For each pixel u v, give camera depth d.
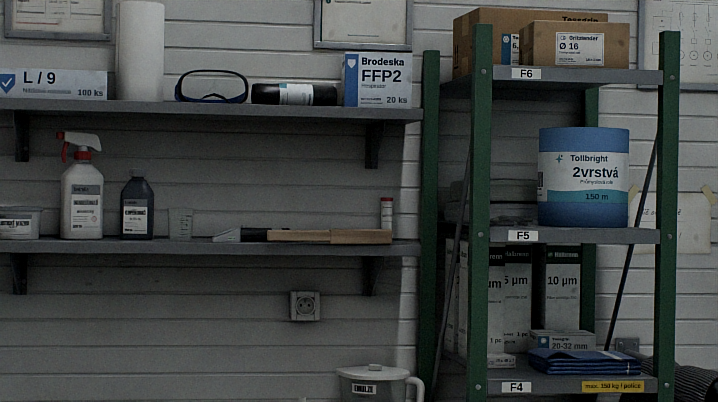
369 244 2.699
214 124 2.859
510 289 2.838
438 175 2.941
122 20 2.703
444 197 2.944
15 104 2.587
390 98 2.747
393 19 2.918
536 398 2.985
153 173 2.839
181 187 2.849
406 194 2.930
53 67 2.803
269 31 2.877
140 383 2.838
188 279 2.853
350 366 2.912
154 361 2.842
